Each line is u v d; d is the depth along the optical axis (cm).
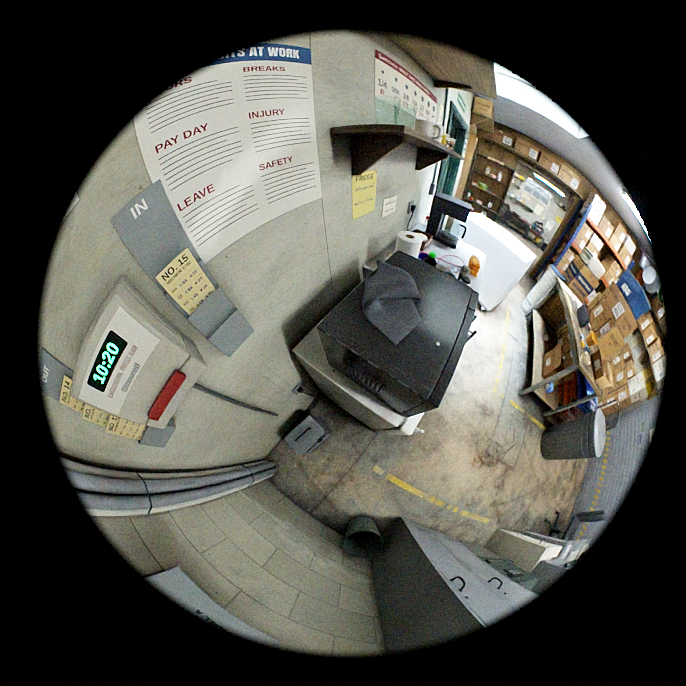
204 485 42.4
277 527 60.8
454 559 35.9
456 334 43.4
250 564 24.1
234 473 66.1
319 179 36.1
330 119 21.2
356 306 47.9
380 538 72.1
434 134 36.3
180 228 17.9
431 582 20.7
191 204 16.8
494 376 148.7
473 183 193.3
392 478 111.6
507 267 126.7
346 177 42.3
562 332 139.1
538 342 142.6
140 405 16.1
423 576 26.8
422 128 28.6
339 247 64.5
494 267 141.7
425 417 134.9
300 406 125.5
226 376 49.8
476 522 78.4
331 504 101.4
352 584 33.2
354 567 50.0
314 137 23.9
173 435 34.3
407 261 58.3
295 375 93.4
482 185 182.3
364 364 43.0
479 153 131.0
